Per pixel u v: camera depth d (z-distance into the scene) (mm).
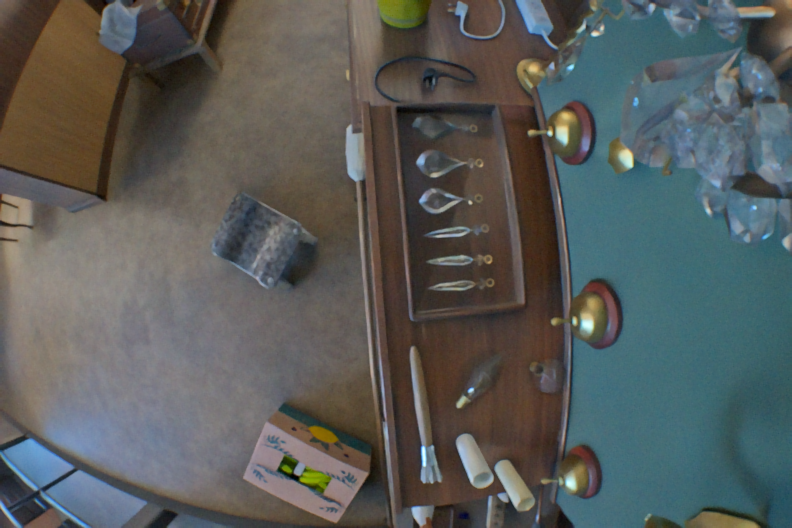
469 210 363
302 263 1307
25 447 1217
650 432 170
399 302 366
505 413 361
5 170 544
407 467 358
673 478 127
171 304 1297
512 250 361
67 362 1274
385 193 371
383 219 370
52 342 1277
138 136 1330
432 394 362
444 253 361
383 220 370
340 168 1323
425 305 359
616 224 230
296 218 1314
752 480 53
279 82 1340
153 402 1275
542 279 368
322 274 1306
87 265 1301
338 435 1234
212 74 1344
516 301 359
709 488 88
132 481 1246
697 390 129
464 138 367
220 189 1318
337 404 1284
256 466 1047
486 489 356
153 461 1258
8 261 1295
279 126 1330
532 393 362
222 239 1188
